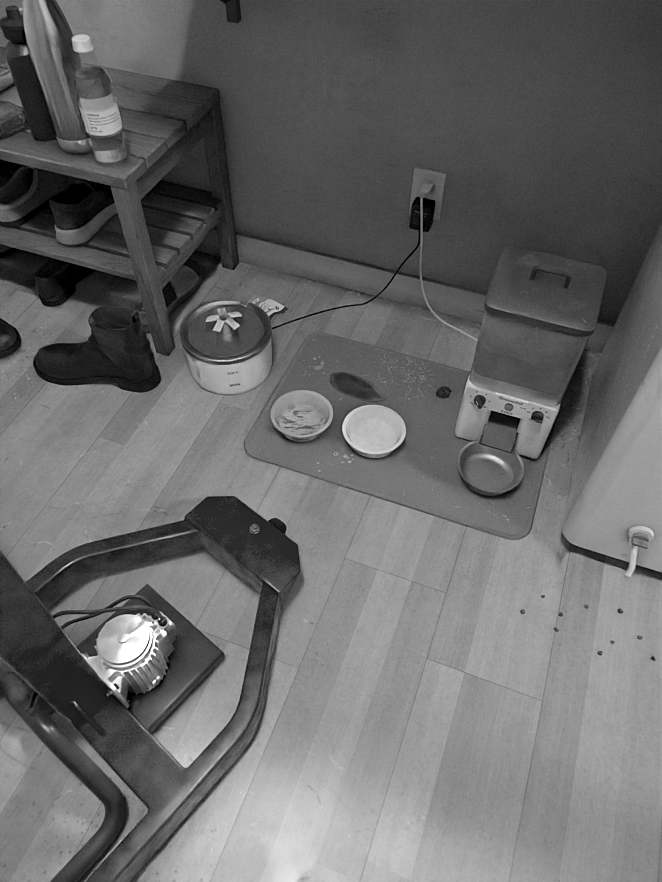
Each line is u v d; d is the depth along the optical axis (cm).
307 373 152.4
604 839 96.5
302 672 110.8
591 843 96.1
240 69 138.8
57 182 156.3
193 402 147.1
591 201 132.9
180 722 105.7
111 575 121.3
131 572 121.7
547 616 117.3
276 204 160.9
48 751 102.9
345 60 129.7
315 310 166.2
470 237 148.7
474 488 130.6
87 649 109.0
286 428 141.5
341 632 115.1
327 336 160.0
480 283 156.8
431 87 127.7
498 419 135.2
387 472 135.6
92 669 91.1
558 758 103.1
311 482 134.3
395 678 110.4
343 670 111.1
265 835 96.3
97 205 148.4
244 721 97.7
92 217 148.0
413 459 137.7
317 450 138.8
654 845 96.1
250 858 94.5
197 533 117.9
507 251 120.8
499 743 104.3
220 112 145.5
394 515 129.7
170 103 137.2
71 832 96.3
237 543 114.9
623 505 108.3
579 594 119.9
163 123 132.1
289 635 114.7
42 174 153.4
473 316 163.2
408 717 106.6
